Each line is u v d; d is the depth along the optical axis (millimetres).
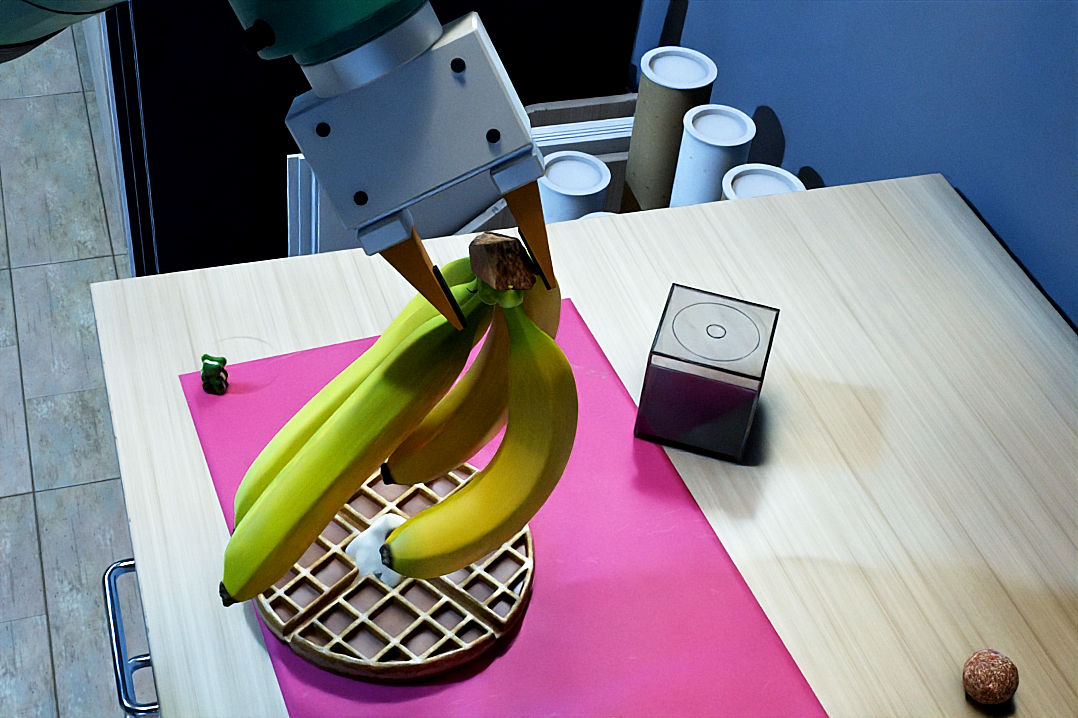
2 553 2028
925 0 1310
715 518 975
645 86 1532
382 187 642
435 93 625
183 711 835
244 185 1783
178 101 1667
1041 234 1203
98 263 2487
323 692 852
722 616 916
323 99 627
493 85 625
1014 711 882
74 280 2450
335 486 719
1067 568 968
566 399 699
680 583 932
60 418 2221
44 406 2236
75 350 2330
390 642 860
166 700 839
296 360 1051
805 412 1056
